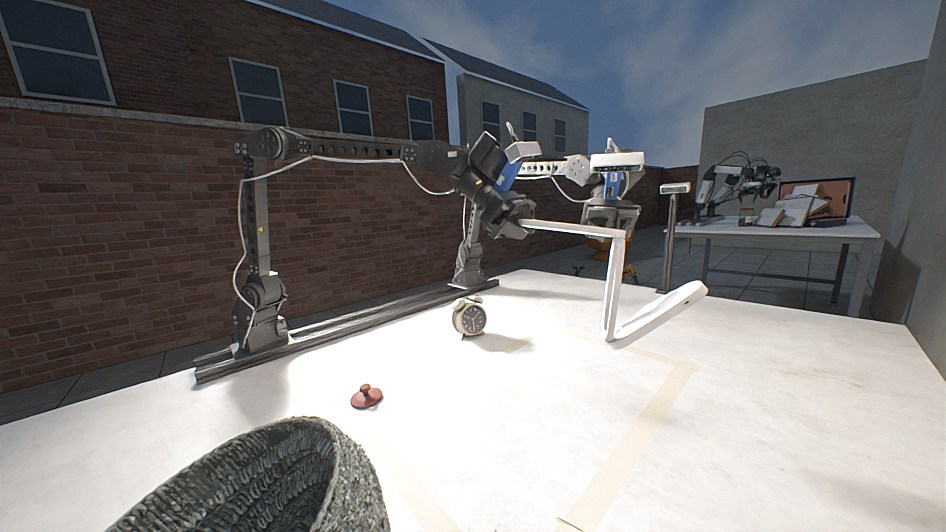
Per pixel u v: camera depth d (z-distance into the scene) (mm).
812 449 453
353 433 539
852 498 379
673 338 820
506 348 818
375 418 574
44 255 2144
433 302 1181
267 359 817
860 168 4501
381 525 270
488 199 566
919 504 368
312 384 700
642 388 617
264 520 311
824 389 583
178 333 2663
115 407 656
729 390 596
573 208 6782
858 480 402
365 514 250
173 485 250
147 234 2465
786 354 711
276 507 316
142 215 2435
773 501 381
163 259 2545
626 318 971
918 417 501
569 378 666
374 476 297
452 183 4459
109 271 2356
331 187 3355
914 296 1680
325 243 3384
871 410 523
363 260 3700
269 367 790
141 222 2437
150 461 502
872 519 355
